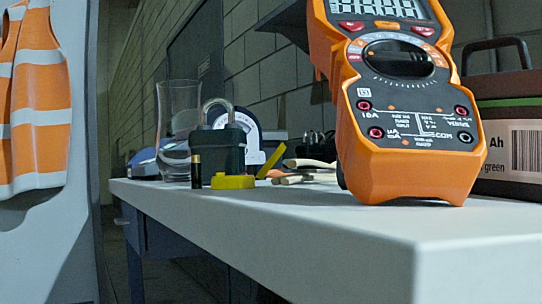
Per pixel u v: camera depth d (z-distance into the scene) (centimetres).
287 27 141.7
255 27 145.7
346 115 22.3
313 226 18.0
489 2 81.3
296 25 141.0
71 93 136.3
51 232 144.2
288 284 20.8
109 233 700.1
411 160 20.9
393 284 13.6
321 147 96.6
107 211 1092.8
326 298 17.6
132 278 147.4
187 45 338.2
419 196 23.0
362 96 22.8
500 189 31.4
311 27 27.0
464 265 13.2
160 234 103.2
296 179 46.5
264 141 92.1
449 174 21.2
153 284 381.5
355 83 23.3
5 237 138.7
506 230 14.9
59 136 133.6
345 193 33.1
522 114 28.0
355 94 22.9
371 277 14.6
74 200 144.8
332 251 16.8
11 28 116.1
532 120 27.2
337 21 26.2
